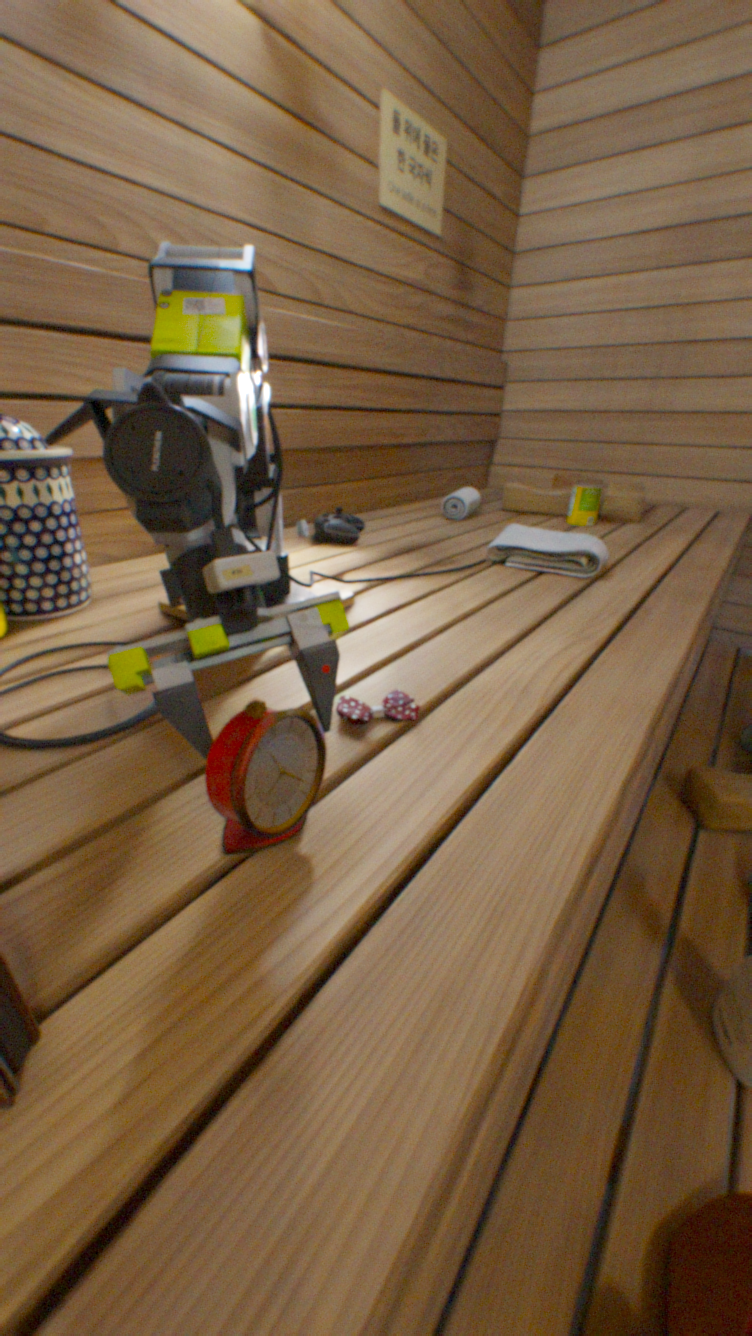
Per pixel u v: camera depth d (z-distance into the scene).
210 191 0.918
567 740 0.454
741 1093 0.603
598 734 0.463
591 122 1.553
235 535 0.349
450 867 0.323
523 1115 0.635
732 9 1.314
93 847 0.332
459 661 0.598
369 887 0.308
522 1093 0.456
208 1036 0.232
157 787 0.387
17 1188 0.186
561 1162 0.541
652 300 1.618
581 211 1.644
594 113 1.542
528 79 1.567
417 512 1.547
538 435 1.964
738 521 1.505
